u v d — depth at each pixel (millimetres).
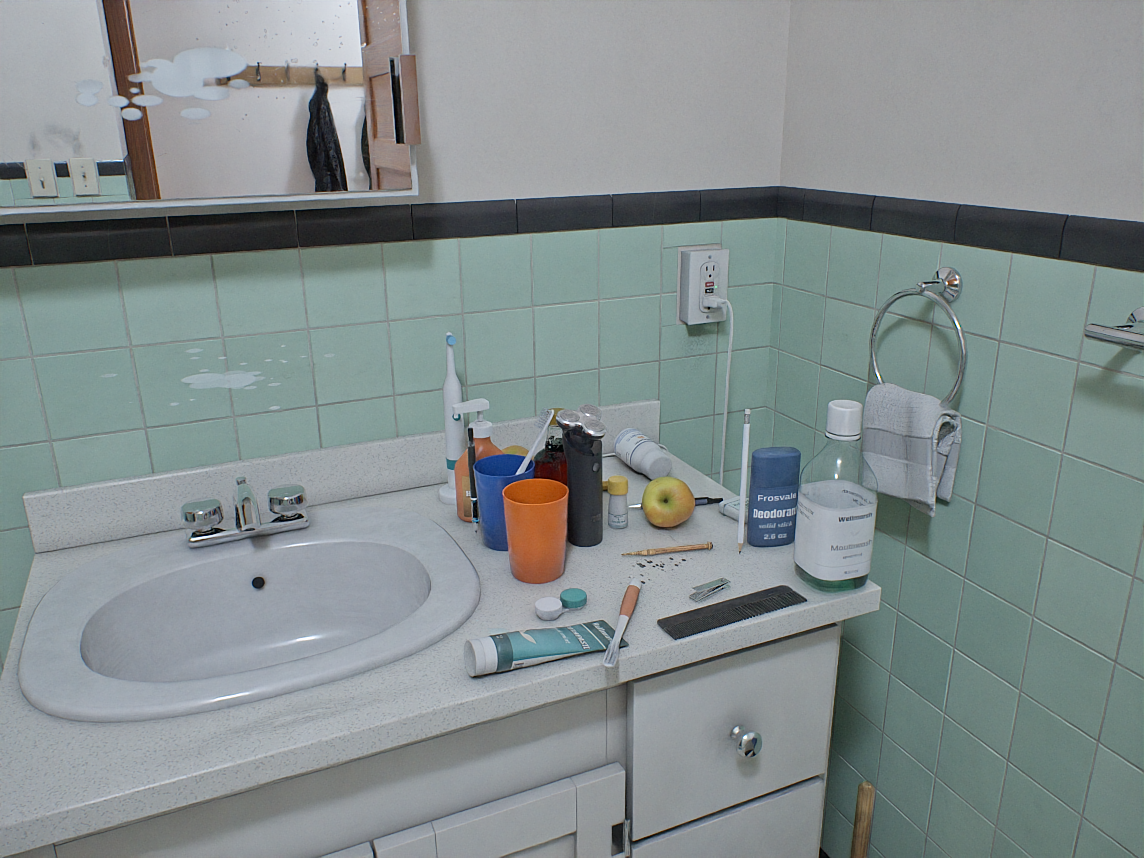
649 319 1433
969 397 1162
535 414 1401
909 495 1186
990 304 1111
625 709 989
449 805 929
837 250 1352
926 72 1154
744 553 1119
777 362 1533
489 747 928
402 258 1243
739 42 1359
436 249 1259
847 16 1268
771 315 1528
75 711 820
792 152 1421
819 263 1395
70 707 823
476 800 942
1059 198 1008
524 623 971
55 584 1042
